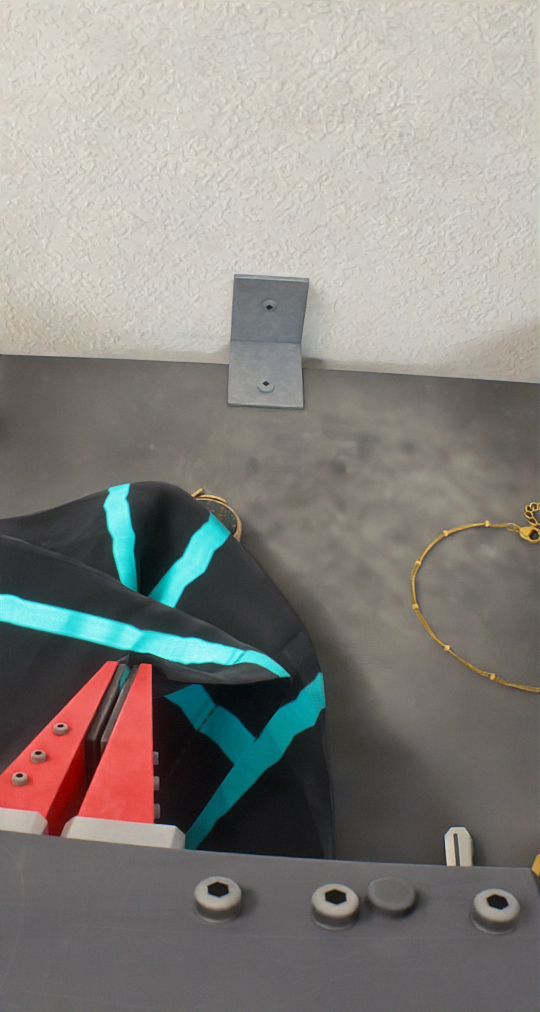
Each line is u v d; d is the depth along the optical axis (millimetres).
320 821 227
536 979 91
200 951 95
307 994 89
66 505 286
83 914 100
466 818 258
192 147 310
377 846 252
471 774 267
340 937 98
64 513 282
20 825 129
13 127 302
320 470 338
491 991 90
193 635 243
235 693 245
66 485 327
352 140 306
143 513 272
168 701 247
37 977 89
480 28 271
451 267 349
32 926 97
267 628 264
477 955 95
